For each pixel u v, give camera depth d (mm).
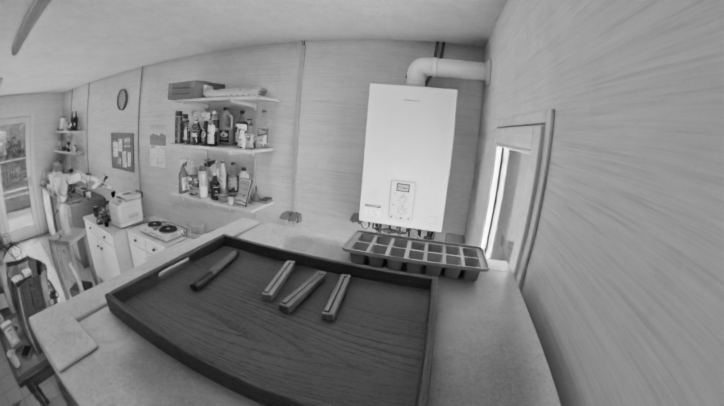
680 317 122
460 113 1729
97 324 230
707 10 85
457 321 375
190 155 2289
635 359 161
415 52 1725
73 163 3096
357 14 1334
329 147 1965
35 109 2439
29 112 2310
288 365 261
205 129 1910
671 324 130
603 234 287
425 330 342
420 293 433
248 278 422
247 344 280
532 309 475
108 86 2534
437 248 580
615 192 271
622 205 252
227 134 2022
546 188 520
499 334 341
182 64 2167
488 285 478
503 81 1036
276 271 458
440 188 1482
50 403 664
